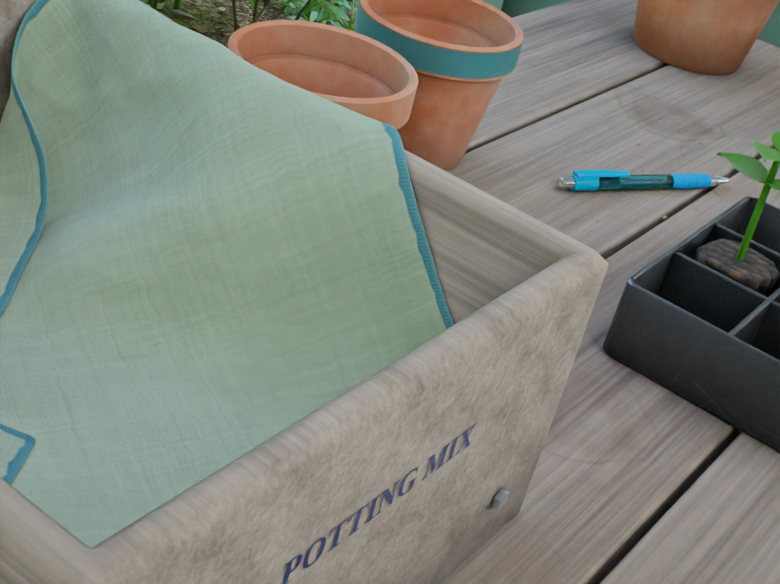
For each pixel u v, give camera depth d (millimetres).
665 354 642
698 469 609
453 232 498
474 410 430
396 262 514
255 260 521
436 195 497
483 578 504
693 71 1080
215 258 520
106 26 571
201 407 496
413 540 443
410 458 402
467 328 408
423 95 761
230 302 530
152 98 558
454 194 493
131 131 568
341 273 523
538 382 473
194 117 538
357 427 358
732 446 620
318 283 526
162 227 519
